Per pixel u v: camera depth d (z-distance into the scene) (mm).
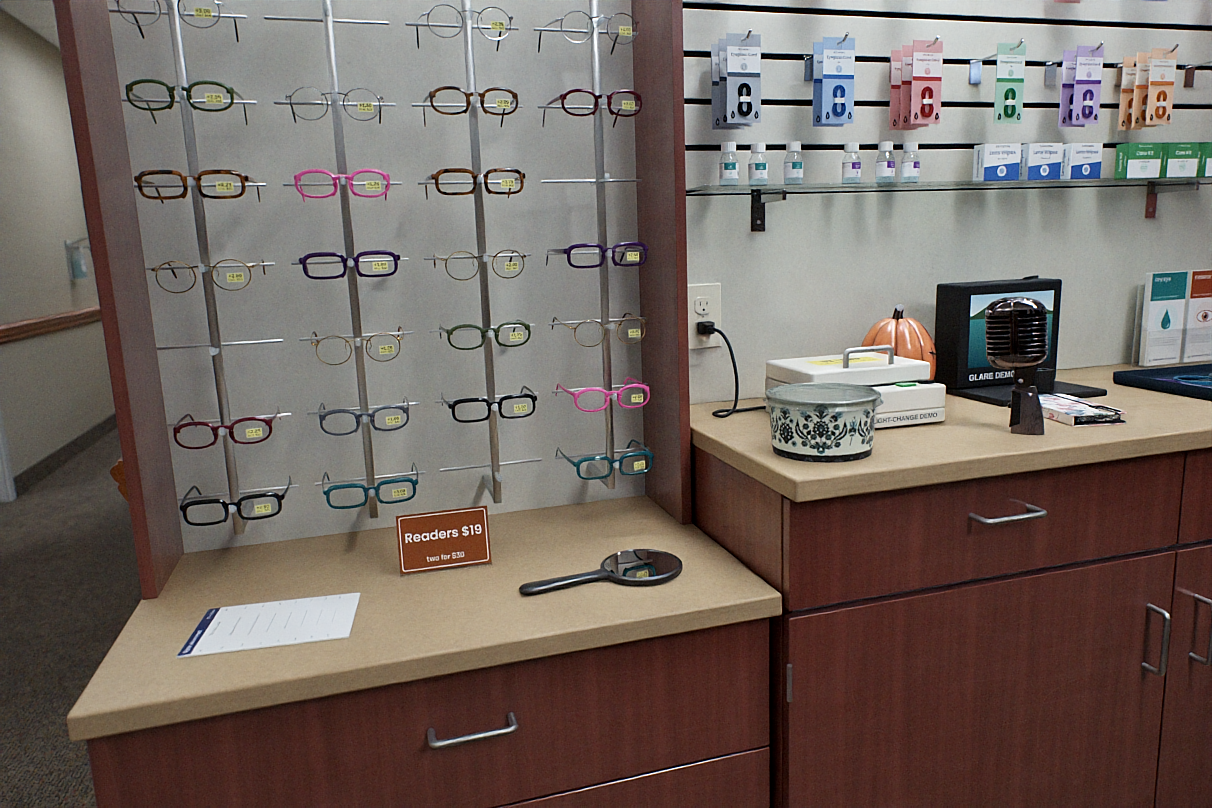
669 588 1086
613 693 1038
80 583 3189
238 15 1112
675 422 1316
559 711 1021
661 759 1075
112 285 1042
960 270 1612
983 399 1417
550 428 1426
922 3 1495
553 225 1369
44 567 3374
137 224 1187
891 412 1240
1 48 4788
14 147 4833
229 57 1194
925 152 1547
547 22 1314
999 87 1465
